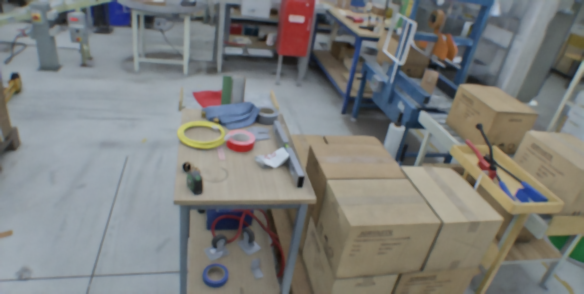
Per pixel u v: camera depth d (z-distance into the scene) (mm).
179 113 3523
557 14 4667
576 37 6153
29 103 3283
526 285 2279
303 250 1991
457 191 1740
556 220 1747
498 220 1597
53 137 2893
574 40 6190
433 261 1642
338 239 1531
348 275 1570
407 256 1586
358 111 3881
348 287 1607
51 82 3695
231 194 1346
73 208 2281
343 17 4135
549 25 4725
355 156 1877
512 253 2112
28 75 3756
